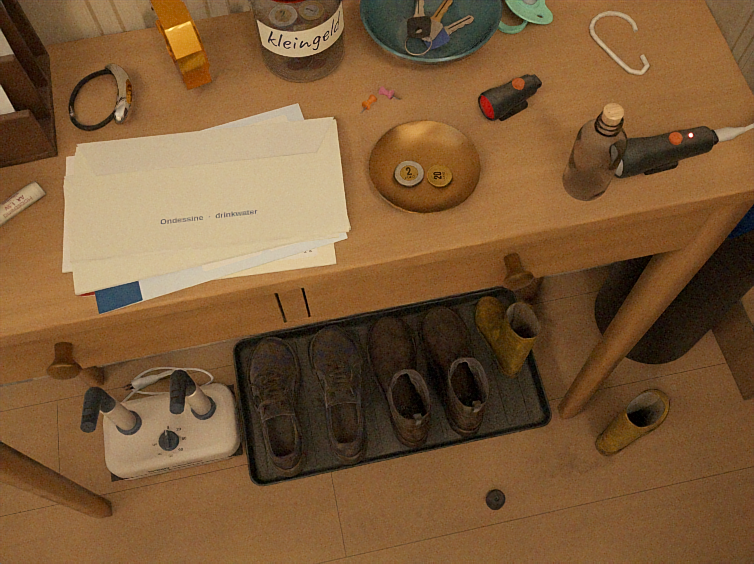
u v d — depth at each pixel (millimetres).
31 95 671
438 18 732
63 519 1360
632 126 699
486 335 1458
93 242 641
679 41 739
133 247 639
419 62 684
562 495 1364
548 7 759
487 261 722
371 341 1448
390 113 708
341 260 646
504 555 1324
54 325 627
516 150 690
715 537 1331
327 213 650
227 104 715
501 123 702
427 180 673
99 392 1186
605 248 752
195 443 1340
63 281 642
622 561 1317
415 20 734
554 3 761
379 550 1330
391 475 1383
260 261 643
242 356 1476
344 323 1490
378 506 1361
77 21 748
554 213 662
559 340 1486
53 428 1428
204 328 725
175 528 1350
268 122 702
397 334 1439
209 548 1336
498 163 684
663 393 1412
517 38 743
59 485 1147
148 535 1346
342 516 1355
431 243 652
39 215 669
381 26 723
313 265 643
